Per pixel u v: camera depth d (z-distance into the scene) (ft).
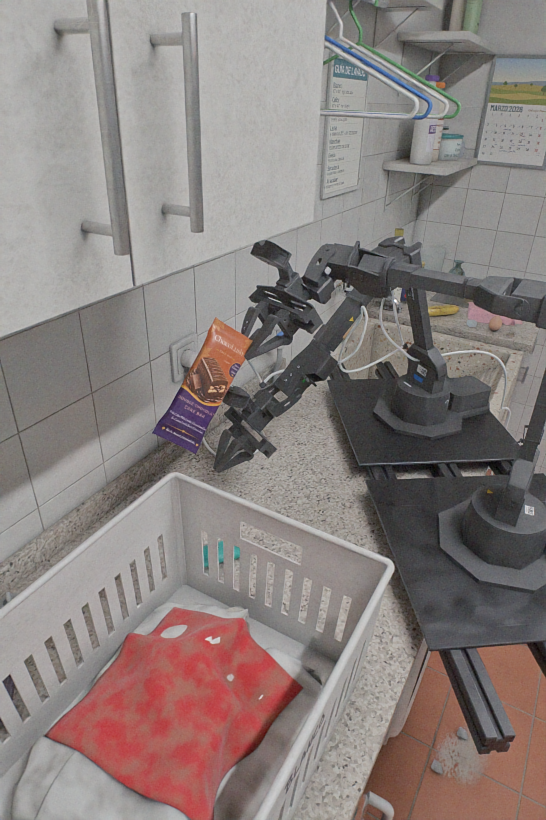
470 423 4.114
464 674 2.319
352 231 5.714
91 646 2.309
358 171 5.363
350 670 1.992
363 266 2.683
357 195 5.562
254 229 2.010
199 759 1.844
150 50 1.342
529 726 5.140
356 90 4.821
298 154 2.138
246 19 1.629
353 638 1.789
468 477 3.521
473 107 6.728
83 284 1.372
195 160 1.417
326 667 2.461
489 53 6.234
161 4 1.329
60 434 2.887
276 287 2.708
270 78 1.827
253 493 3.559
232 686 2.214
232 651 2.280
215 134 1.659
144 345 3.289
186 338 3.615
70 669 2.221
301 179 2.217
